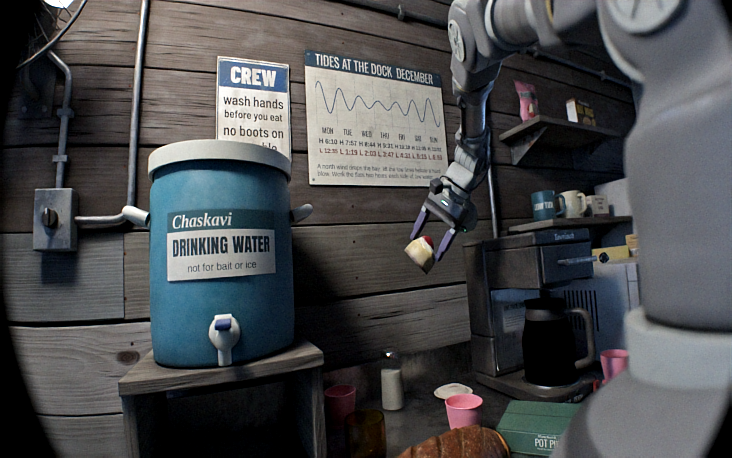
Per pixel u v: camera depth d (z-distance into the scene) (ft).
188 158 1.863
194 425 2.482
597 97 5.471
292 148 3.158
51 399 2.087
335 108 3.377
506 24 1.251
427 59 3.981
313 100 3.289
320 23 3.455
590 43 0.894
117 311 2.400
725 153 0.398
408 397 3.105
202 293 1.800
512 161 4.331
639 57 0.581
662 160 0.500
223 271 1.842
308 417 2.119
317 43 3.405
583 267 2.705
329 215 3.225
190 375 1.702
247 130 2.987
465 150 2.533
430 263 2.728
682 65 0.498
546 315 2.708
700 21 0.443
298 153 3.498
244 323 1.871
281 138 3.108
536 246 2.561
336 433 2.512
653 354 0.494
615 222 4.227
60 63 2.316
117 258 2.447
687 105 0.451
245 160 1.983
